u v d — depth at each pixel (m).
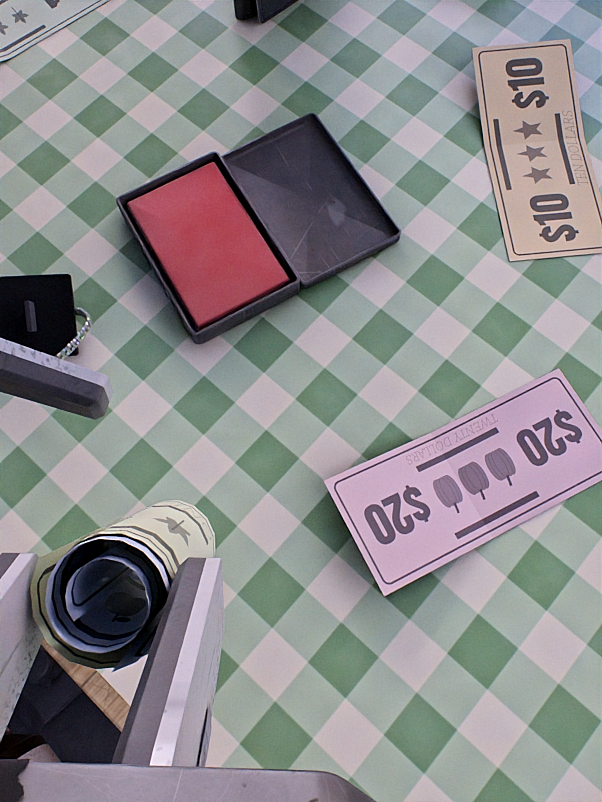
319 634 0.352
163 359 0.405
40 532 0.373
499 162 0.444
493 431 0.385
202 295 0.403
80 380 0.171
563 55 0.455
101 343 0.410
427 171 0.444
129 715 0.105
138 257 0.429
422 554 0.354
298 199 0.436
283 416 0.392
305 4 0.494
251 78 0.473
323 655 0.349
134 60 0.481
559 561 0.361
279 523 0.371
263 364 0.402
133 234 0.426
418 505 0.365
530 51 0.455
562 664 0.344
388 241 0.418
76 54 0.485
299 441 0.386
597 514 0.368
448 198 0.437
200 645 0.119
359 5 0.493
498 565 0.361
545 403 0.389
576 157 0.444
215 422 0.391
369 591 0.358
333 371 0.400
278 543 0.368
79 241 0.434
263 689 0.344
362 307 0.413
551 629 0.350
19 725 0.883
